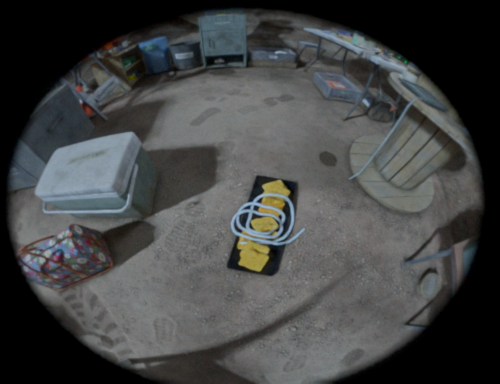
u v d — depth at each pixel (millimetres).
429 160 728
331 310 755
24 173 815
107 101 1637
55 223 948
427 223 952
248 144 1215
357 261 869
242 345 678
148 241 923
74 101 905
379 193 1008
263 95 1519
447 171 1058
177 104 1471
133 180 770
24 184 945
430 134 610
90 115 1480
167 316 743
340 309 753
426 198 995
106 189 652
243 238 903
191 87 1628
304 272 855
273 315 757
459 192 952
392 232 935
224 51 1603
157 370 559
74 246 605
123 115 1445
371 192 1022
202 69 1889
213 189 1062
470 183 860
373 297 768
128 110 1481
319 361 606
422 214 984
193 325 727
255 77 1728
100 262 748
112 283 804
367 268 848
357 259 873
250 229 895
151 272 848
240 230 937
